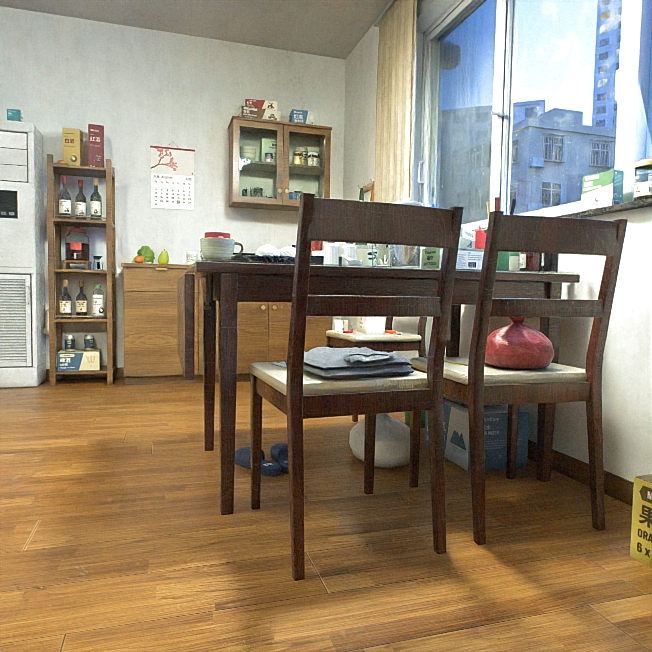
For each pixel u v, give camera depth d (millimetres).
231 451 1587
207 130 4142
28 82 3766
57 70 3814
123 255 4019
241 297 1578
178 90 4061
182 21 3852
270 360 3979
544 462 1926
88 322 3977
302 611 1119
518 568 1312
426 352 3067
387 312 1289
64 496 1717
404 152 3069
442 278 1348
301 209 1172
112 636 1027
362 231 1214
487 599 1175
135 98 3976
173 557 1336
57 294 3859
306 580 1240
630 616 1121
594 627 1082
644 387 1676
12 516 1560
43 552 1350
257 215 4296
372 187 3715
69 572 1257
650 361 1655
